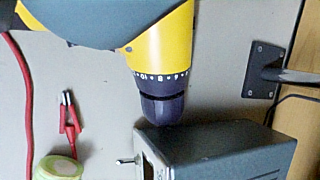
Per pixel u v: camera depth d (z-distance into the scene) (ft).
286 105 0.993
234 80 0.841
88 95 0.581
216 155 0.541
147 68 0.479
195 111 0.803
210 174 0.546
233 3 0.695
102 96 0.601
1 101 0.485
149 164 0.564
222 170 0.566
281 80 0.793
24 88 0.498
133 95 0.649
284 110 1.006
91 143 0.642
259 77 0.874
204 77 0.760
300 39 0.891
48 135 0.569
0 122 0.501
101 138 0.652
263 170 0.680
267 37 0.837
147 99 0.563
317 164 0.899
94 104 0.599
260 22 0.787
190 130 0.699
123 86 0.621
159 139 0.603
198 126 0.747
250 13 0.747
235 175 0.608
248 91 0.874
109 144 0.674
